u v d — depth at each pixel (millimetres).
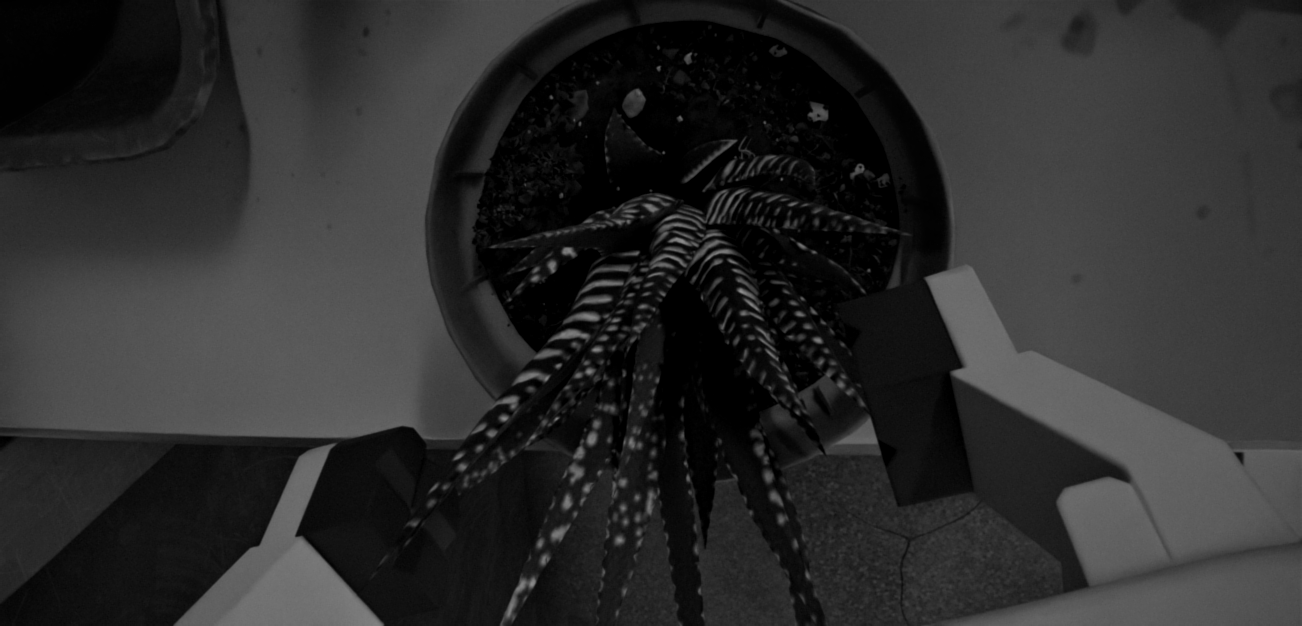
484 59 205
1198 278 204
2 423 262
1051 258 207
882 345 86
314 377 242
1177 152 194
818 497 1065
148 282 237
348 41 207
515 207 142
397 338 235
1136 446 65
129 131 179
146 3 206
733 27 135
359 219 223
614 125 139
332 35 207
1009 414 75
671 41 136
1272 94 187
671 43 136
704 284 112
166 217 229
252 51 210
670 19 135
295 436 250
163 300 239
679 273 103
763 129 140
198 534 413
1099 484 63
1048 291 210
